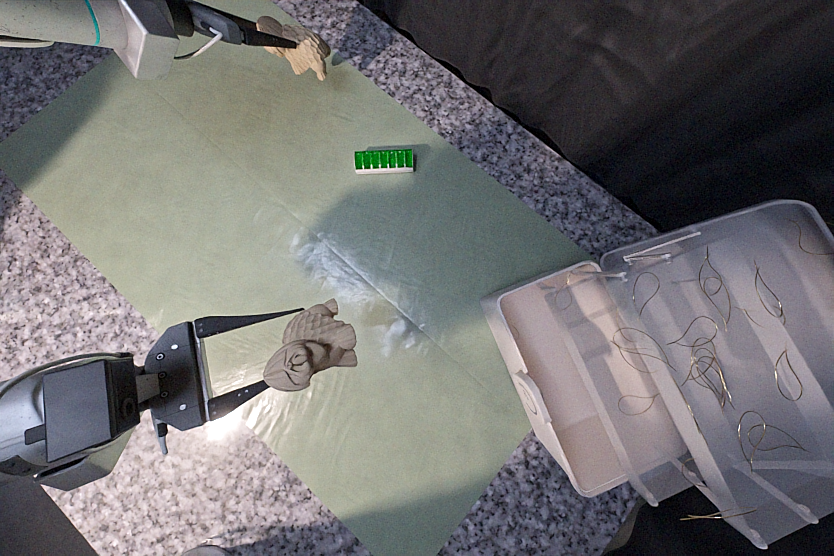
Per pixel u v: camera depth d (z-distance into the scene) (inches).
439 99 22.73
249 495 18.00
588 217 21.17
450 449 18.47
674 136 15.50
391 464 18.31
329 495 17.99
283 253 20.56
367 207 21.17
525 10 15.65
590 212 21.23
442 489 18.08
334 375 19.19
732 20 10.75
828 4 9.31
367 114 22.44
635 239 20.91
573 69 16.71
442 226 20.95
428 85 22.94
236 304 19.94
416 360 19.38
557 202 21.35
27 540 44.05
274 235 20.77
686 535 15.48
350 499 17.96
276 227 20.87
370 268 20.41
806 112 11.57
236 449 18.43
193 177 21.49
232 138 22.03
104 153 21.77
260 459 18.34
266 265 20.40
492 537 17.69
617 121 16.90
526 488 18.15
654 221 30.84
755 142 13.49
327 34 23.68
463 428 18.68
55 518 44.57
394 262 20.49
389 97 22.70
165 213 21.01
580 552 17.58
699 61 12.38
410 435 18.60
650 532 16.78
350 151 21.91
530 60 18.01
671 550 15.45
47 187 21.29
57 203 21.09
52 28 9.24
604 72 15.68
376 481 18.14
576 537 17.71
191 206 21.11
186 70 23.01
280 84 22.84
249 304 19.94
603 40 14.64
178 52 23.28
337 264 20.44
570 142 20.79
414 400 18.95
